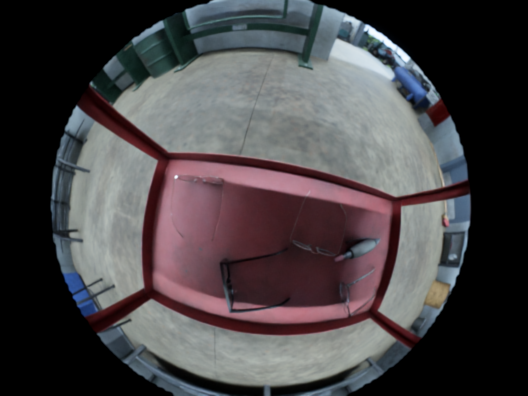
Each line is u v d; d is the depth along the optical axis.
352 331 0.327
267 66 0.517
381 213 0.276
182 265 0.254
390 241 0.262
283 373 0.280
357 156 0.435
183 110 0.458
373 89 0.553
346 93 0.500
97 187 0.404
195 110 0.455
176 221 0.267
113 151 0.436
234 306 0.243
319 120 0.453
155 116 0.459
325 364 0.283
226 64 0.525
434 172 0.475
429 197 0.131
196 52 0.522
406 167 0.445
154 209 0.264
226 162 0.285
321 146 0.435
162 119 0.453
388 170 0.434
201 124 0.443
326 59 0.575
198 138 0.433
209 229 0.267
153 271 0.248
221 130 0.438
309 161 0.425
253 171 0.284
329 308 0.242
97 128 0.508
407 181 0.432
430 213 0.412
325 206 0.276
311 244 0.265
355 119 0.466
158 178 0.262
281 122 0.445
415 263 0.366
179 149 0.427
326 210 0.275
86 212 0.377
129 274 0.352
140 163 0.421
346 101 0.486
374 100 0.518
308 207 0.275
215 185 0.279
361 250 0.229
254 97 0.465
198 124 0.443
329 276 0.255
